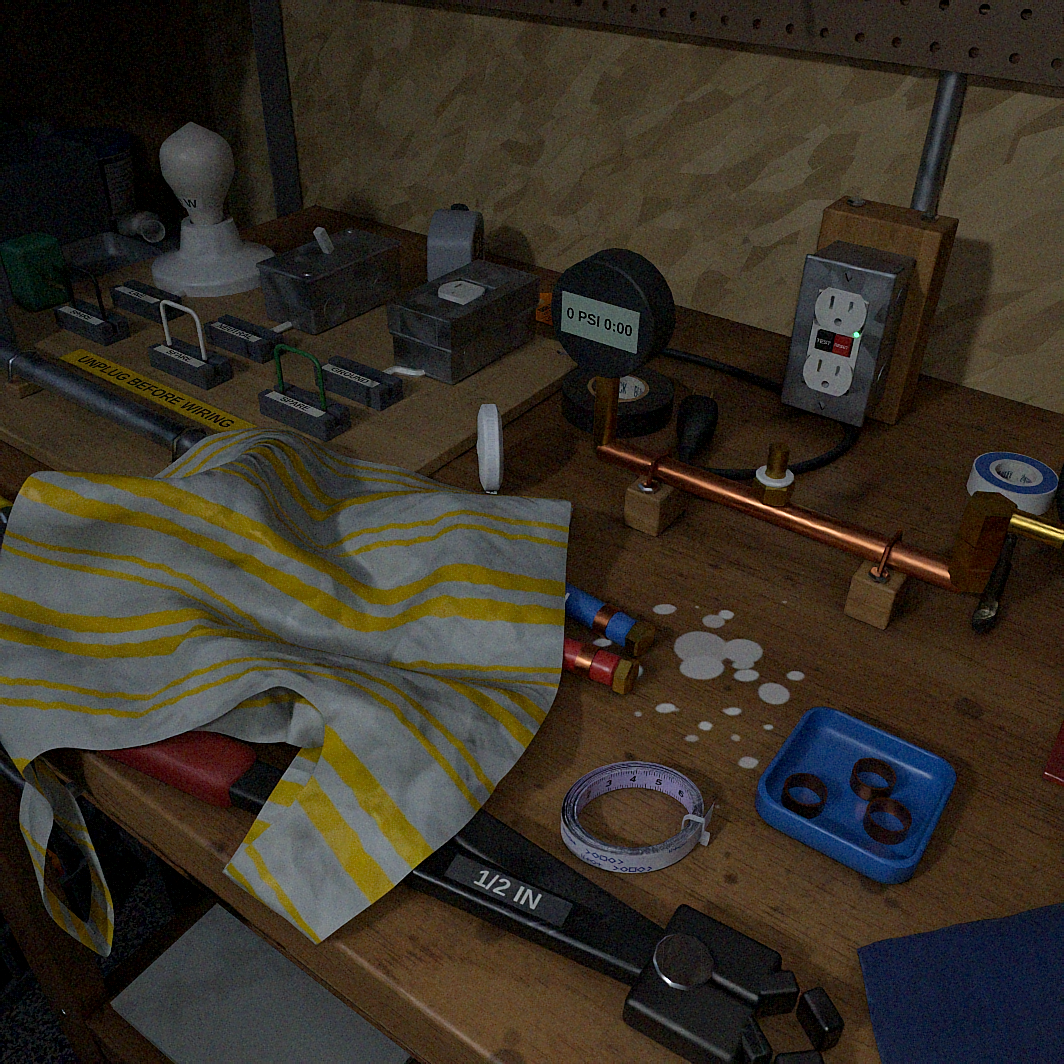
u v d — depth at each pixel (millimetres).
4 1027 1251
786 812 414
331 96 1008
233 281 851
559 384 743
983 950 371
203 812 429
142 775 444
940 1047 348
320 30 975
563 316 566
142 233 1146
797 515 546
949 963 368
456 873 387
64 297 833
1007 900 399
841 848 404
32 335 785
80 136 1202
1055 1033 345
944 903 397
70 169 1061
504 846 398
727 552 586
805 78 728
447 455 656
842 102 721
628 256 543
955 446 689
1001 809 436
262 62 995
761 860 413
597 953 363
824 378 671
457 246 855
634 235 877
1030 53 617
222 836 419
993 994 361
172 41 1107
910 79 687
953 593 557
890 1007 359
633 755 458
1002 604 550
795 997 352
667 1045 345
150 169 1240
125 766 448
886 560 519
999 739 469
